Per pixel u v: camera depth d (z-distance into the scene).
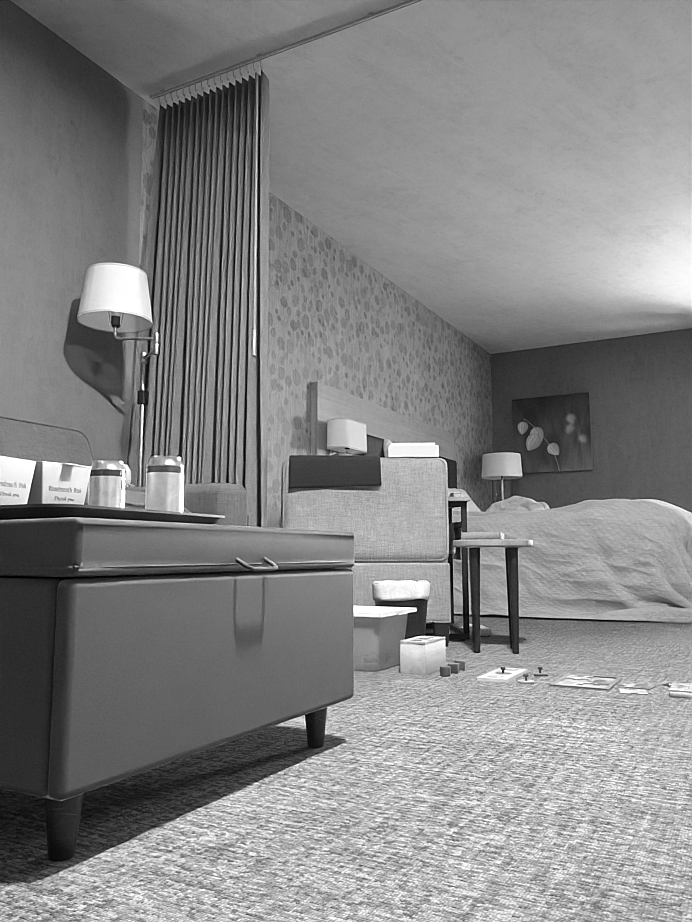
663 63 3.534
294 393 4.869
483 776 1.341
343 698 1.541
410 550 3.260
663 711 1.895
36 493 1.280
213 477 3.335
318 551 1.482
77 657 0.955
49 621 0.965
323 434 5.064
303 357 4.994
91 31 3.309
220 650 1.204
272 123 4.005
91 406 3.370
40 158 3.209
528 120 3.985
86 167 3.431
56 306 3.234
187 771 1.376
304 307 5.044
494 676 2.387
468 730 1.689
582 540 4.618
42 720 0.950
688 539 4.387
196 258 3.500
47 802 0.981
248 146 3.459
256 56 3.471
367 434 5.521
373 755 1.480
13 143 3.095
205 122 3.617
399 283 6.361
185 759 1.456
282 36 3.338
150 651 1.068
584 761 1.438
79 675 0.956
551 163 4.422
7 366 3.004
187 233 3.575
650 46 3.416
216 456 3.280
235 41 3.371
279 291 4.785
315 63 3.520
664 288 6.506
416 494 3.293
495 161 4.397
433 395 6.991
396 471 3.299
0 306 2.993
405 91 3.733
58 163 3.292
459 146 4.234
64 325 3.265
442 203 4.917
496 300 6.794
